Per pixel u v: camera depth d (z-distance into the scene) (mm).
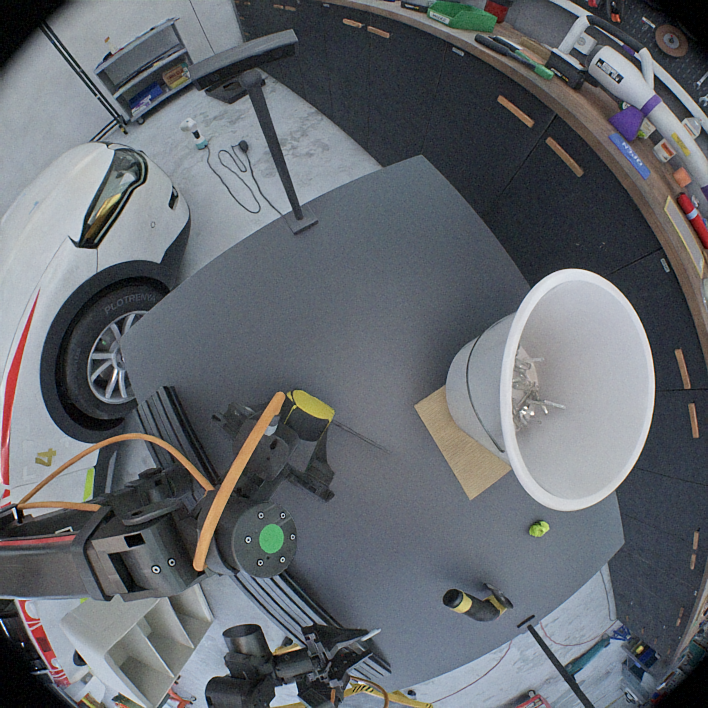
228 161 1373
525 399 451
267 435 197
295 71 1193
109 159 553
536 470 301
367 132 1192
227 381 478
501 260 508
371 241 511
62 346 556
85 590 73
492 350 282
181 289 501
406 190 527
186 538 159
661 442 522
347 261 505
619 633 782
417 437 467
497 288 500
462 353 429
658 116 194
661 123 201
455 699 871
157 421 428
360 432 468
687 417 394
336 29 641
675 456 457
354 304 495
